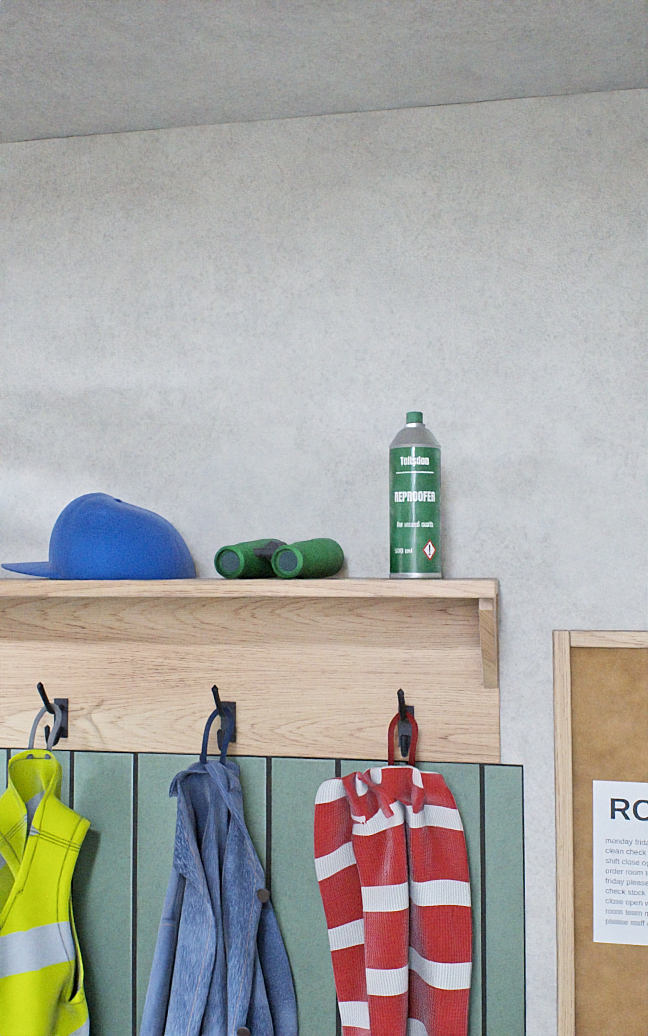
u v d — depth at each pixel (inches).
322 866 48.61
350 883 49.44
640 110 51.56
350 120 54.38
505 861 50.71
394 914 47.30
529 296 52.18
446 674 51.27
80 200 57.09
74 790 55.13
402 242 53.55
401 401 53.17
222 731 53.21
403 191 53.66
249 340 54.88
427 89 51.85
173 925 48.98
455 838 47.73
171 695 53.93
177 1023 47.49
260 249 54.99
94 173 57.00
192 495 55.09
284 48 47.68
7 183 57.98
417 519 46.23
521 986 50.28
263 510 54.30
